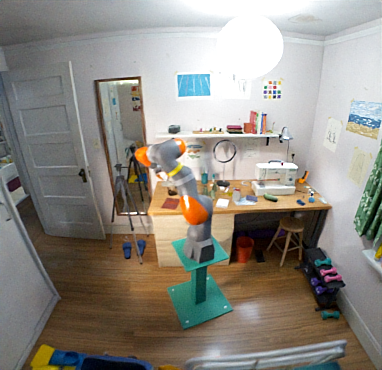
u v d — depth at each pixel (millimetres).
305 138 2228
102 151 2259
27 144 2075
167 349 1438
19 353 1227
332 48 1688
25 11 1070
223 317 1683
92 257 2326
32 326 1417
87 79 1928
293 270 2109
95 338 1487
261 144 2256
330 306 1656
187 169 1336
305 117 2126
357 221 1461
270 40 992
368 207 1320
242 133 2040
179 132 2115
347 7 1071
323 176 2027
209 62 1896
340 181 1757
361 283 1435
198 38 1799
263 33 975
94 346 1427
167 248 2073
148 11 1311
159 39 1796
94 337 1494
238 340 1489
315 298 1772
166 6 1233
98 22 1452
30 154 2127
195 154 2295
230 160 2191
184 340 1505
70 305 1744
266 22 986
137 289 1955
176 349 1439
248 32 982
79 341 1452
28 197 3609
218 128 2177
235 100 2055
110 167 2324
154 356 1387
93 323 1605
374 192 1267
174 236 2008
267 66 1102
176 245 1618
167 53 1854
